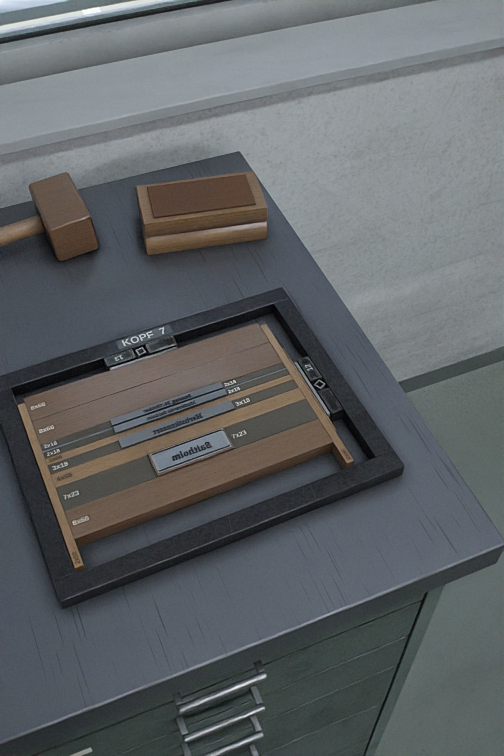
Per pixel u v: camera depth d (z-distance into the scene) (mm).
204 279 1133
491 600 1802
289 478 930
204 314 1065
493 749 1601
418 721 1635
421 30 1440
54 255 1161
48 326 1074
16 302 1101
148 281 1129
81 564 838
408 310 1924
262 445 935
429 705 1655
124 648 802
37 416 957
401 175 1601
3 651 798
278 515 879
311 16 1472
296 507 885
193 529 866
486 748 1602
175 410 960
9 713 760
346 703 1187
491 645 1737
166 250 1164
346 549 874
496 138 1629
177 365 1009
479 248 1861
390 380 1023
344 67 1355
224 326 1071
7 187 1283
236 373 1002
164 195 1156
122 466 914
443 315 1993
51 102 1279
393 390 1012
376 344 1971
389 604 871
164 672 787
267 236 1191
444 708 1652
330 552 871
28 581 845
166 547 853
